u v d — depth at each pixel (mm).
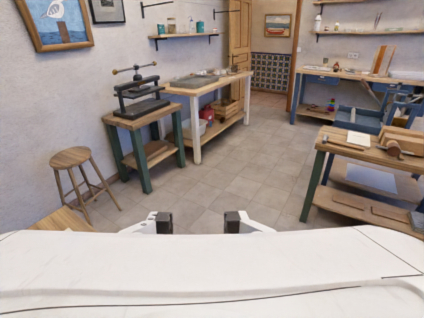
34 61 1462
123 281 68
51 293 63
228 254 84
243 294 66
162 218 136
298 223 1791
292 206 1972
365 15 2871
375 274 69
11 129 1449
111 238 93
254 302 63
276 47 4845
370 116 1899
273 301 63
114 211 1982
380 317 56
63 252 81
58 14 1489
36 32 1391
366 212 1554
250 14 3684
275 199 2066
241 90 4104
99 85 1953
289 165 2561
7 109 1403
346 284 67
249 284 67
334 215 1838
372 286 67
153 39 2330
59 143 1770
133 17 2040
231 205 2023
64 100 1716
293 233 99
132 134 1870
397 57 2880
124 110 1927
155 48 2392
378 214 1512
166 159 2770
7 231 1575
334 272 71
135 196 2166
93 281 67
